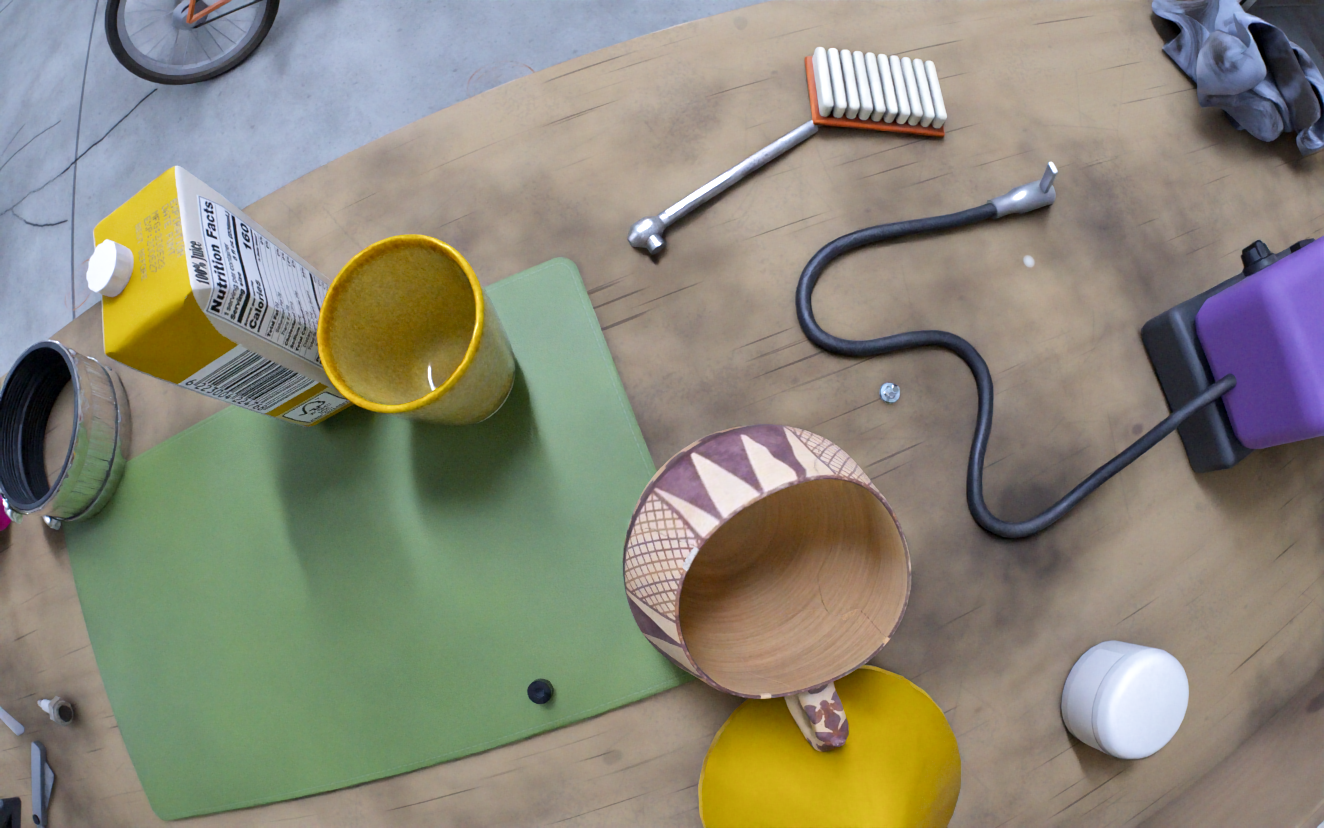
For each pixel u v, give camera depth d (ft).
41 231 4.552
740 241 1.390
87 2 5.063
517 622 1.253
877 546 1.072
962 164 1.428
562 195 1.404
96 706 1.197
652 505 0.956
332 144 4.630
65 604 1.237
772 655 1.106
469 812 1.199
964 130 1.444
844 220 1.400
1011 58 1.484
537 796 1.209
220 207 0.807
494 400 1.211
